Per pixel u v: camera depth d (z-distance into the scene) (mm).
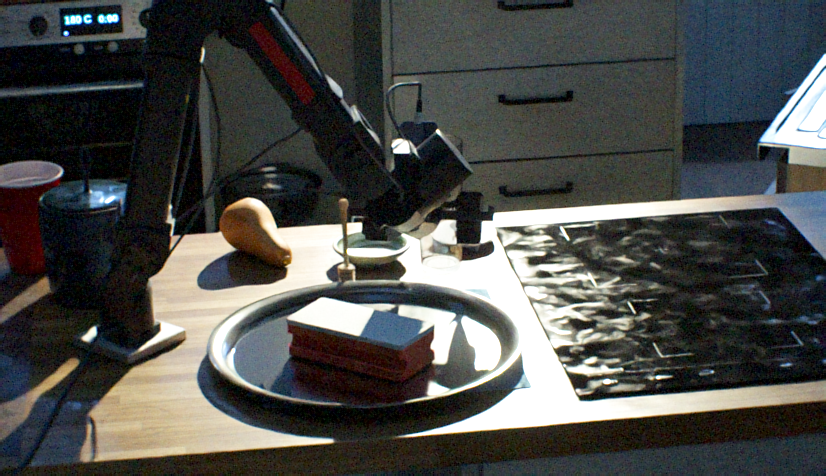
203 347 2245
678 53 4213
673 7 4177
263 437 2029
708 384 2116
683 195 5453
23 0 3960
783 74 6022
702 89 6001
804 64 6021
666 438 2067
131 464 1990
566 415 2062
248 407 2096
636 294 2354
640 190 4307
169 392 2134
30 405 2109
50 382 2164
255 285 2417
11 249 2448
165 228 2193
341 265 2400
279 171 4748
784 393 2099
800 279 2386
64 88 3989
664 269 2426
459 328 2275
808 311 2294
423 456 2034
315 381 2148
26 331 2296
